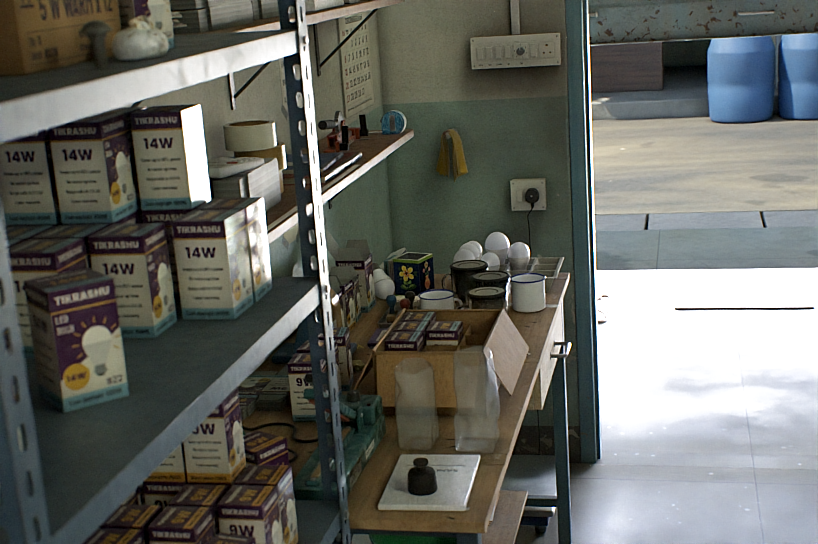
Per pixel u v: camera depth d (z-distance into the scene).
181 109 1.694
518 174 3.882
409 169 3.951
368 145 3.081
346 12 2.675
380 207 3.871
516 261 3.203
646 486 3.881
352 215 3.546
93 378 1.354
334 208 3.366
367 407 2.206
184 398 1.360
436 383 2.323
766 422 4.319
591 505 3.776
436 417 2.360
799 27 5.893
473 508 1.966
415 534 1.982
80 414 1.334
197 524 1.616
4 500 0.993
